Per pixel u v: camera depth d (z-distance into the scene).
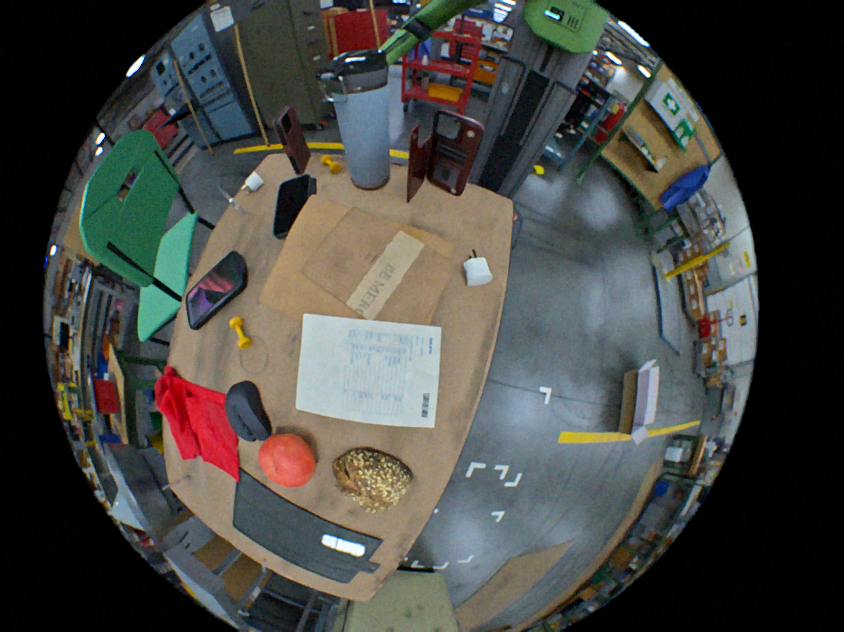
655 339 1.027
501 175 0.732
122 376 0.303
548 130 0.427
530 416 0.921
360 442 0.263
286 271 0.316
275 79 0.785
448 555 0.669
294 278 0.315
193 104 0.690
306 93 0.977
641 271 1.202
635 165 0.780
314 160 0.391
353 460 0.233
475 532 0.726
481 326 0.308
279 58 0.586
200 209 1.238
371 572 0.178
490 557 0.636
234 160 1.393
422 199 0.361
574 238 1.210
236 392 0.238
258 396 0.265
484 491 0.813
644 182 0.829
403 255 0.319
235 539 0.164
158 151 0.170
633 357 0.990
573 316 1.062
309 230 0.323
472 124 0.209
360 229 0.328
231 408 0.228
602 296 1.105
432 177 0.351
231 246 0.335
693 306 0.972
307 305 0.303
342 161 0.388
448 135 1.425
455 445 0.264
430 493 0.242
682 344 1.005
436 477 0.250
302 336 0.295
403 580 0.493
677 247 1.510
